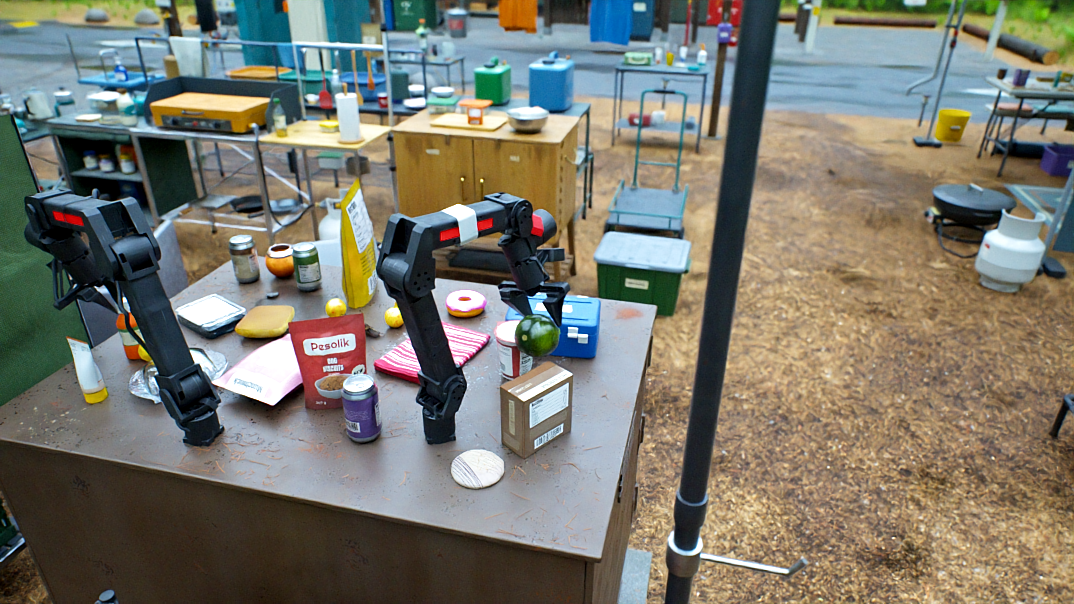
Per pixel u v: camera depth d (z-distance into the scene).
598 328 1.628
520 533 1.129
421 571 1.222
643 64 6.505
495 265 3.987
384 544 1.213
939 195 4.748
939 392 3.178
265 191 3.907
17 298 1.511
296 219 4.153
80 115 4.212
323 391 1.384
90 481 1.335
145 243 1.210
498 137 3.430
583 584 1.139
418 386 1.488
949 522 2.474
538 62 4.431
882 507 2.534
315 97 4.094
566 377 1.295
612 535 1.417
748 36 0.595
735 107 0.626
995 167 6.302
